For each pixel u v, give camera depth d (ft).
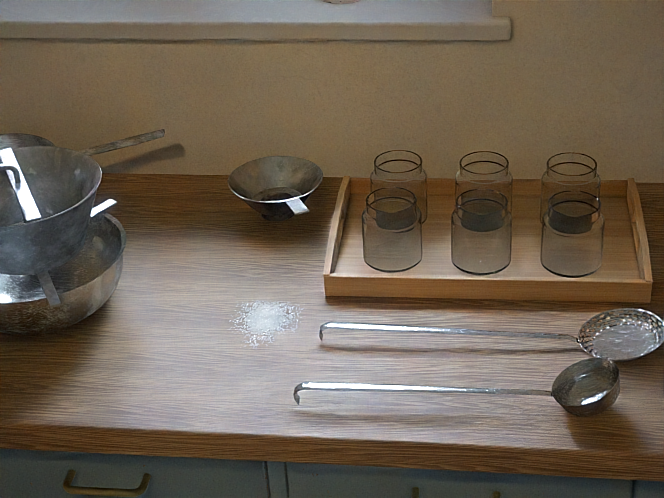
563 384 4.945
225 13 6.227
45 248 5.196
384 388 4.937
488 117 6.307
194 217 6.305
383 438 4.805
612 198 6.200
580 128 6.274
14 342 5.468
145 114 6.553
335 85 6.321
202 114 6.509
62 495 5.379
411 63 6.202
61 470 5.299
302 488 5.176
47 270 5.307
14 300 5.736
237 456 4.926
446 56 6.158
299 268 5.854
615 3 5.905
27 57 6.463
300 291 5.690
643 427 4.784
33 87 6.553
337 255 5.873
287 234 6.119
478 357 5.206
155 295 5.724
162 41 6.314
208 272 5.865
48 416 5.024
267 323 5.485
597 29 5.985
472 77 6.201
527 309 5.479
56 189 5.620
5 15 6.352
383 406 4.967
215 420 4.948
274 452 4.889
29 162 5.607
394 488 5.109
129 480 5.279
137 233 6.201
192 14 6.238
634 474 4.712
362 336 5.372
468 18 6.008
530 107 6.247
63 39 6.380
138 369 5.256
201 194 6.502
